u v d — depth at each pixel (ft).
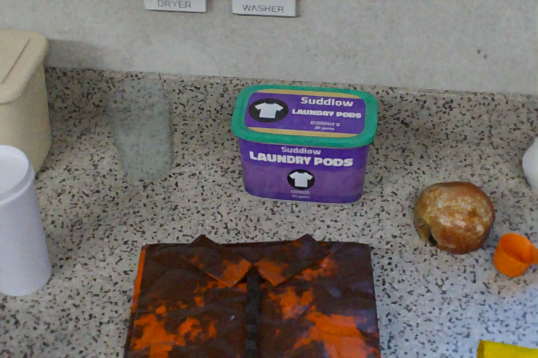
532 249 3.316
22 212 3.042
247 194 3.708
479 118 3.894
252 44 3.853
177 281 3.174
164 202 3.682
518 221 3.546
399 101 3.891
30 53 3.579
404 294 3.268
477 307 3.212
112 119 4.125
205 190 3.733
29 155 3.708
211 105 4.052
